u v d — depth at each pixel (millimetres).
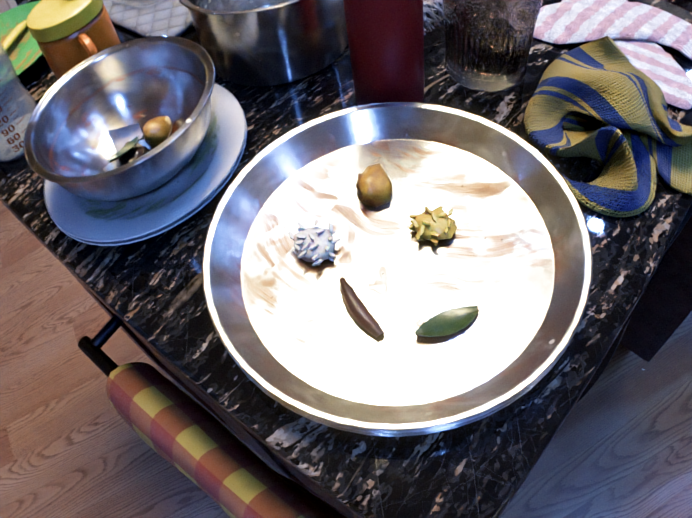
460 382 338
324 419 311
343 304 362
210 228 367
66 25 403
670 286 985
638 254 386
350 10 359
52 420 1308
